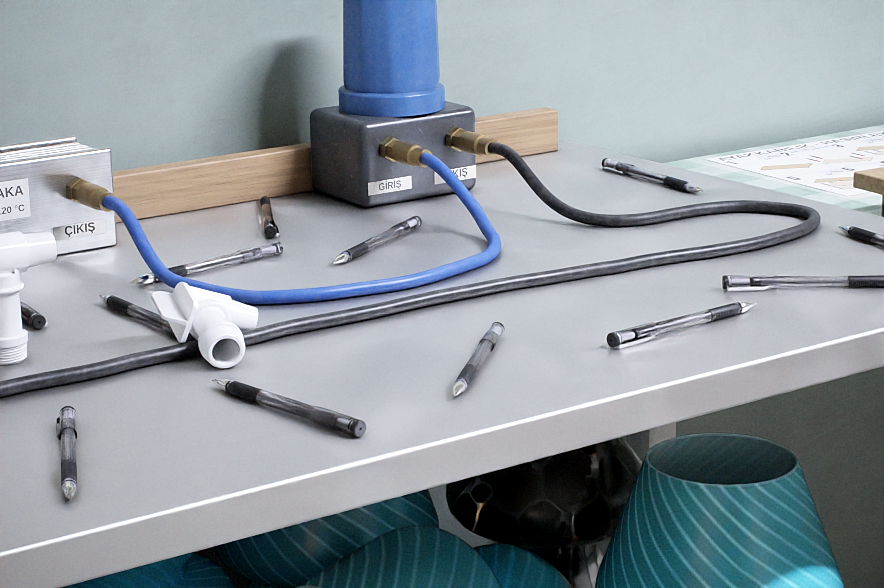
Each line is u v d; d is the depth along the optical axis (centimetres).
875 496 240.0
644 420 124.7
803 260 153.0
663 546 153.9
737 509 152.4
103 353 133.2
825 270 150.1
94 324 139.7
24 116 167.4
